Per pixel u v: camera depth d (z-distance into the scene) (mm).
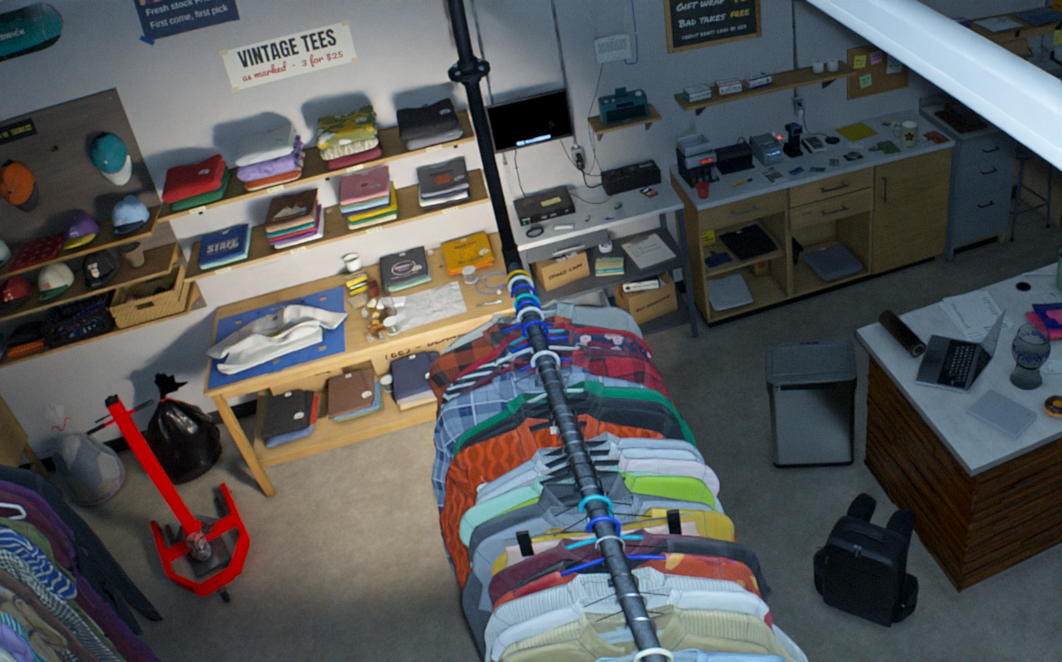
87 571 1829
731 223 4801
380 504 4060
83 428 4118
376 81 4028
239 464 4250
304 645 3368
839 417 4075
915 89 5455
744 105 4998
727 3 4623
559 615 1385
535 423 1728
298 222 3873
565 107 4416
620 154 4817
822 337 5090
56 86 3311
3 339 3588
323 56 3850
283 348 3842
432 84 4163
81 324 3675
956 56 1117
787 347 4134
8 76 3179
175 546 3667
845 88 5231
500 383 1823
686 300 5416
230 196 3652
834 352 4096
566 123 4462
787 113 5148
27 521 1602
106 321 3665
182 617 3427
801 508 4051
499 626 1436
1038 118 994
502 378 1822
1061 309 3696
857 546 3318
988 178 5435
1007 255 5724
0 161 3308
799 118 5122
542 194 4649
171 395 4288
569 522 1584
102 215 3669
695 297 5220
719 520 1604
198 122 3714
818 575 3613
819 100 5196
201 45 3558
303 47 3785
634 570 1429
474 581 1627
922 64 1197
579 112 4587
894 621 3505
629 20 4449
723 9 4631
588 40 4408
